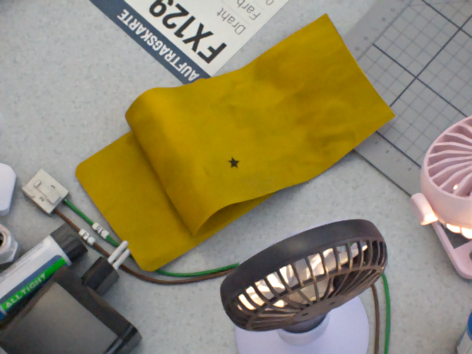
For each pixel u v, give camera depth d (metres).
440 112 0.950
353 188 0.940
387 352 0.900
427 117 0.950
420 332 0.905
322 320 0.851
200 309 0.919
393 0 0.980
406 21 0.974
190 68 0.976
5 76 0.983
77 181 0.953
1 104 0.976
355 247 0.769
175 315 0.918
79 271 0.932
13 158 0.962
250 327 0.739
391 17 0.976
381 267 0.733
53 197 0.938
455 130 0.799
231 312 0.729
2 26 0.996
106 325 0.883
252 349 0.900
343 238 0.703
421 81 0.959
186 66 0.976
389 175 0.938
